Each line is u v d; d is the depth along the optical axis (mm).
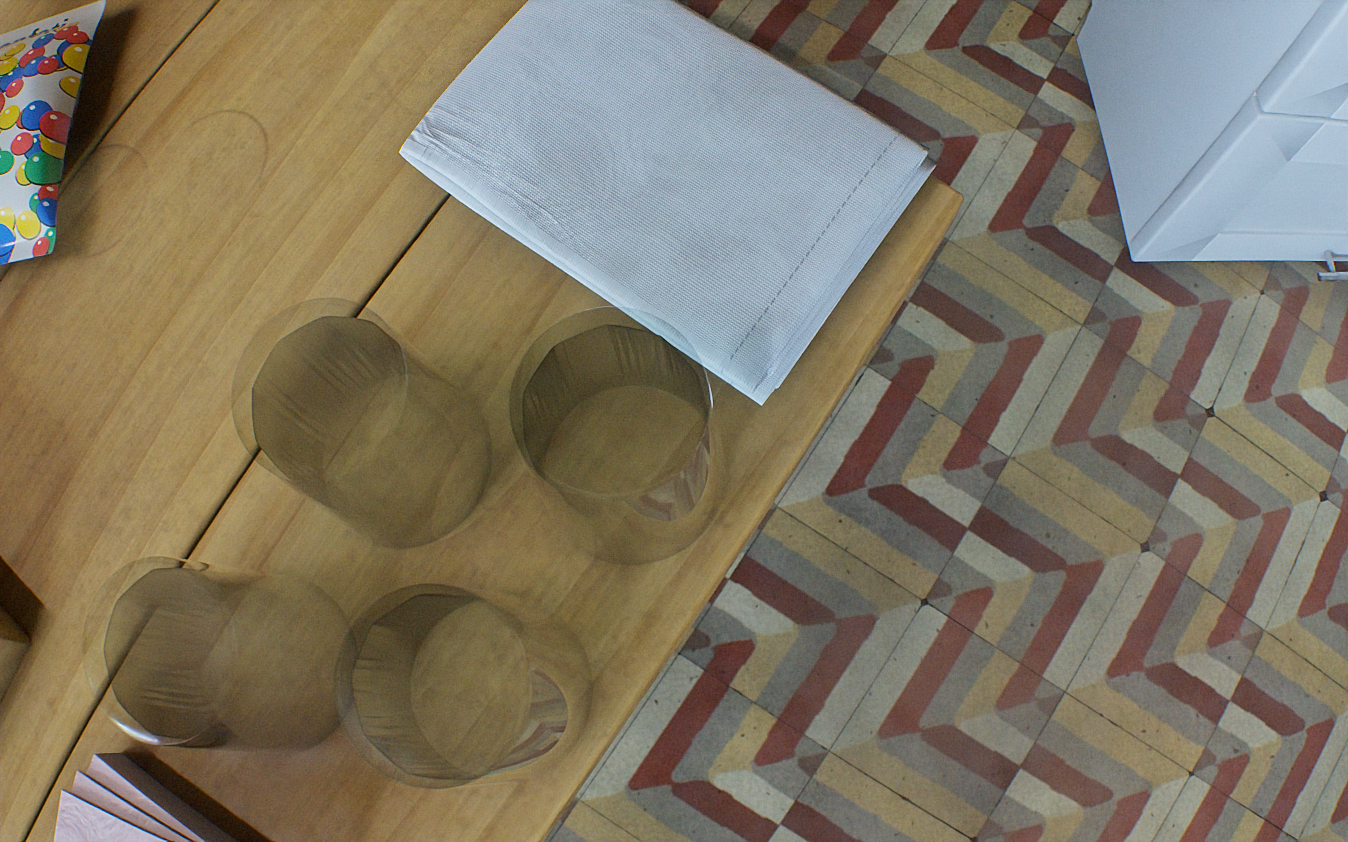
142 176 474
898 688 1130
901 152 440
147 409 443
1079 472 1184
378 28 490
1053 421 1200
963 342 1227
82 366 450
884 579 1161
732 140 441
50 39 460
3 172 436
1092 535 1165
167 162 475
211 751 404
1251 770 1087
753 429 433
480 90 445
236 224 465
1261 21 839
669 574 419
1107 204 1268
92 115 486
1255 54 865
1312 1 740
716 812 1102
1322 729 1094
